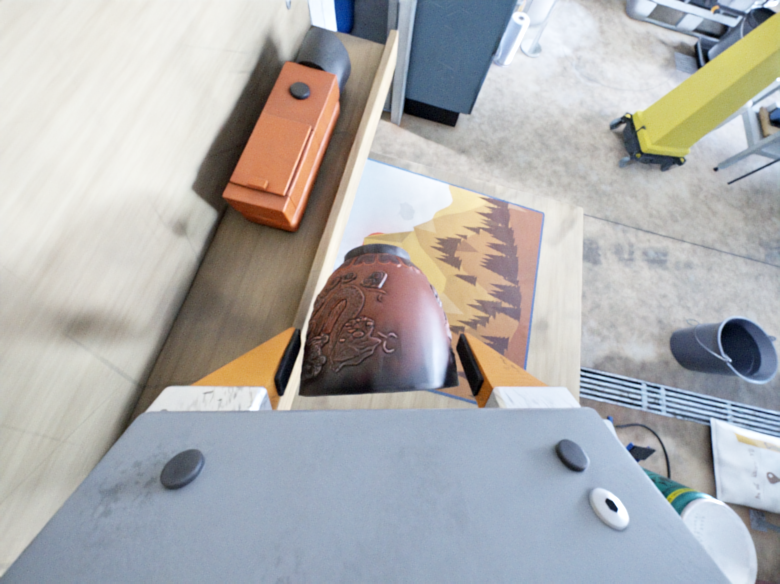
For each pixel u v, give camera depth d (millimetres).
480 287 399
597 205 1552
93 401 129
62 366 113
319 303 107
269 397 82
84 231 109
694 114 1342
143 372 154
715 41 2040
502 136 1604
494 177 1517
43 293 101
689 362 1293
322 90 185
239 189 158
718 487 1173
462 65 1248
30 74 85
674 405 1290
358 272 107
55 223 99
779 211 1716
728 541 180
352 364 87
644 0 1973
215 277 178
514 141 1605
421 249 404
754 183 1756
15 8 79
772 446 1178
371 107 213
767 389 1371
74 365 117
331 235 181
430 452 52
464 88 1347
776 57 1103
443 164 1498
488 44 1147
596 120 1734
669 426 1258
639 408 1265
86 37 96
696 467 1223
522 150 1594
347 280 105
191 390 73
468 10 1054
